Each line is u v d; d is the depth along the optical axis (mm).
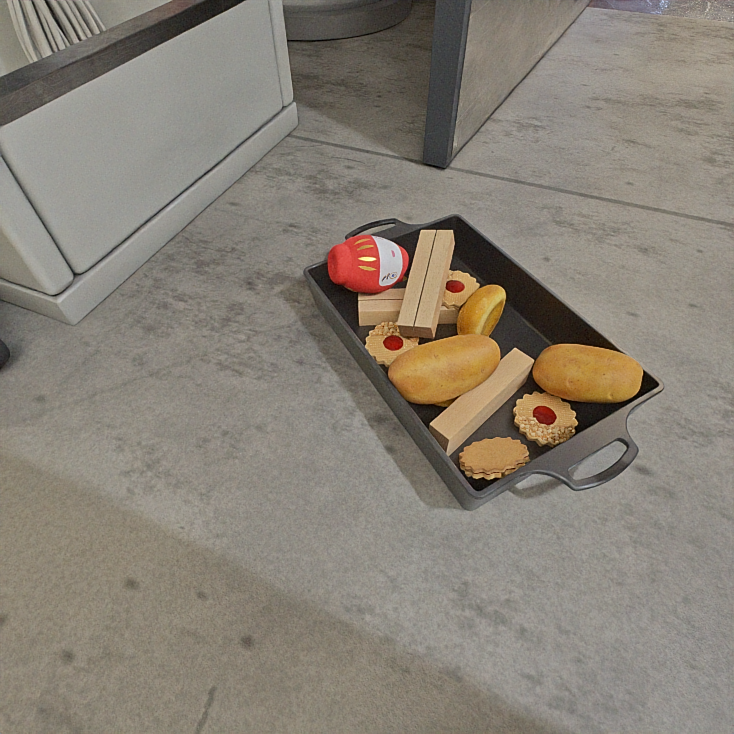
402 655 381
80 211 570
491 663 377
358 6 1255
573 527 443
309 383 552
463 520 449
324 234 730
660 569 419
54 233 553
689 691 363
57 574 423
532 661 377
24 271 553
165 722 356
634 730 349
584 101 1010
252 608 404
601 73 1102
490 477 432
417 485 471
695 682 367
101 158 574
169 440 507
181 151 689
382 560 427
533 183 813
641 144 892
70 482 478
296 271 677
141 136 618
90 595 412
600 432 438
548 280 658
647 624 392
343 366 567
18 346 594
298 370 564
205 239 726
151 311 630
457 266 672
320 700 363
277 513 455
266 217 760
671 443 497
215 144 750
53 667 379
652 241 709
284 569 423
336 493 467
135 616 401
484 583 414
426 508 456
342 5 1235
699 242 706
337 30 1241
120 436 511
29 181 507
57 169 529
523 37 937
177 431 514
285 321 615
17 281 580
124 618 400
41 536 444
